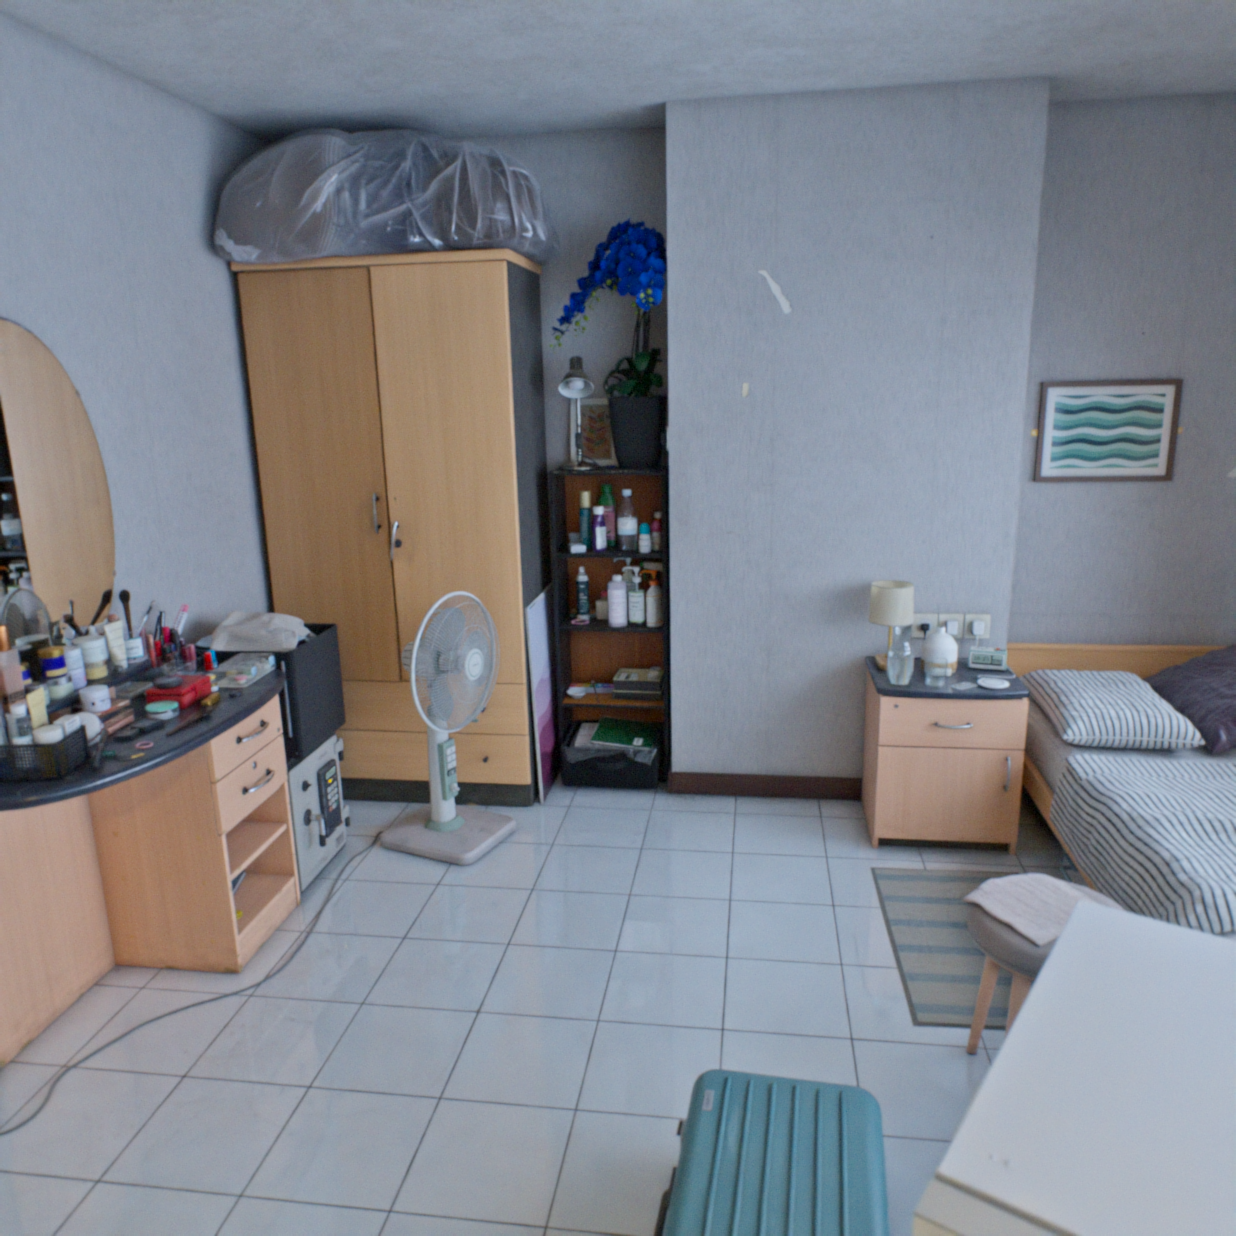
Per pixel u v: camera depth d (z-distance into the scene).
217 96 2.943
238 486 3.324
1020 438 3.192
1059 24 2.495
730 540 3.407
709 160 3.122
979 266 3.085
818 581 3.398
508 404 3.205
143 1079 2.204
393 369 3.231
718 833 3.328
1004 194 3.026
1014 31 2.539
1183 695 3.107
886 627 3.403
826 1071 2.180
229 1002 2.474
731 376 3.273
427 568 3.382
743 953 2.633
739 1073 1.863
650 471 3.471
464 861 3.137
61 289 2.471
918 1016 2.351
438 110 3.149
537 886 3.007
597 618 3.778
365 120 3.248
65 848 2.445
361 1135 2.025
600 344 3.624
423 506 3.330
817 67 2.798
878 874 3.024
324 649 3.045
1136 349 3.373
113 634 2.521
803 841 3.257
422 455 3.288
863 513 3.321
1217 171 3.211
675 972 2.556
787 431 3.291
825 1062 2.208
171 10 2.267
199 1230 1.806
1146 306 3.337
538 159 3.498
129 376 2.742
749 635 3.479
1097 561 3.561
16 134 2.316
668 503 3.598
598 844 3.269
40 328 2.401
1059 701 3.048
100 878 2.577
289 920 2.847
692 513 3.403
